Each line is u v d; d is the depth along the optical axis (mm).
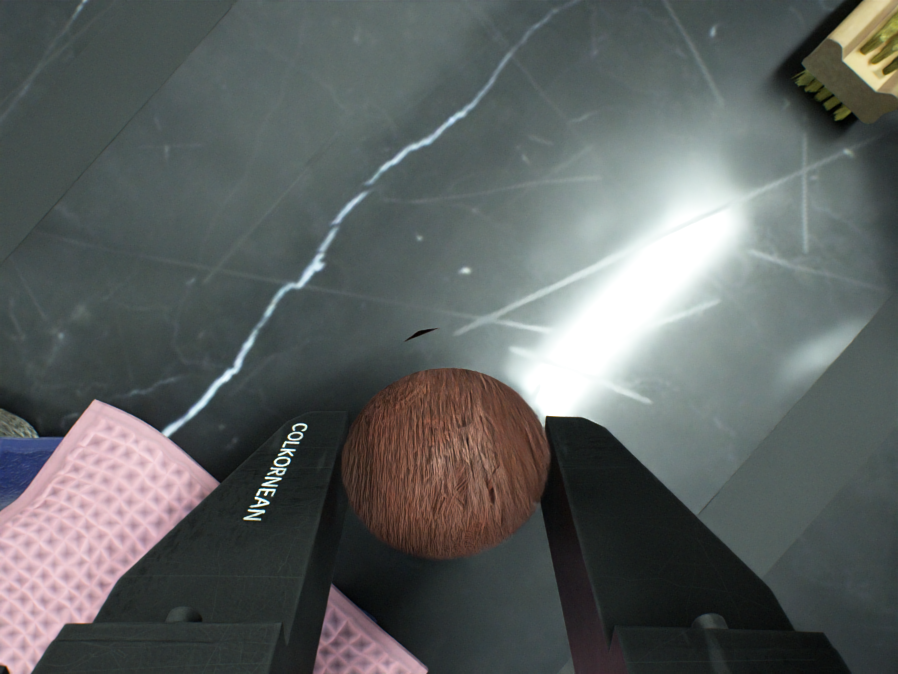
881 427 269
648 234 274
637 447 271
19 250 281
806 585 268
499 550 272
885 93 239
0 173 282
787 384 270
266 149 279
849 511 268
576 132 276
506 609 271
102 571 271
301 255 278
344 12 280
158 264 279
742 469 270
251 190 279
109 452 269
